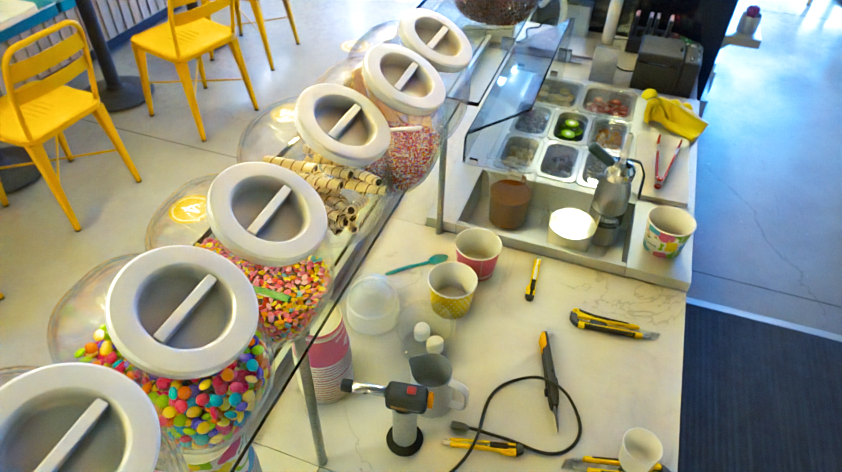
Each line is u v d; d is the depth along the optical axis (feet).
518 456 3.341
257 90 11.654
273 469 3.267
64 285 7.870
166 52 9.572
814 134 10.769
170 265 1.785
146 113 10.980
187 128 10.638
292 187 2.166
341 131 2.452
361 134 2.572
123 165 9.808
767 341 7.342
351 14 14.358
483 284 4.290
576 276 4.361
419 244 4.586
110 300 1.650
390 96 2.639
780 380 6.935
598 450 3.375
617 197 4.522
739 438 6.397
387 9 14.607
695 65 5.950
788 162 10.128
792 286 8.039
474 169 5.148
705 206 9.246
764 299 7.862
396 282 4.292
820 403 6.726
